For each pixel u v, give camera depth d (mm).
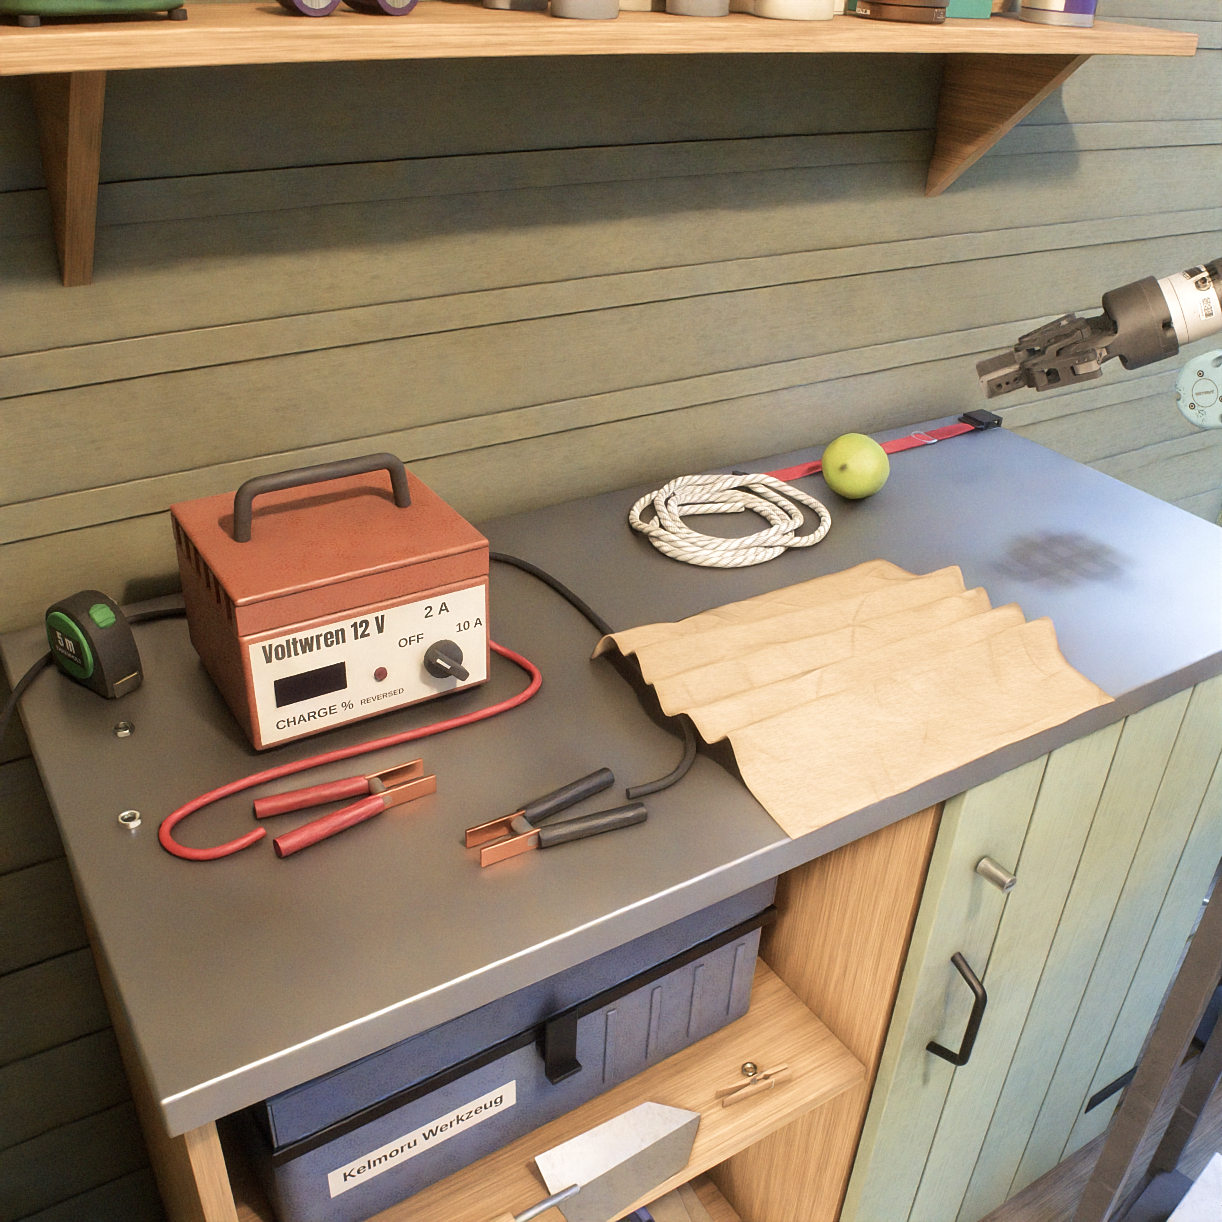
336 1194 881
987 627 959
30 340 854
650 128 1051
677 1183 977
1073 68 1090
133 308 883
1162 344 1037
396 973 655
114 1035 1185
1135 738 999
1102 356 1046
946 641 938
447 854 740
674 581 1053
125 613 967
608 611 1004
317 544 812
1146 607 1051
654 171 1069
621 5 882
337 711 824
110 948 659
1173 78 1397
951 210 1297
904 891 966
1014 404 1514
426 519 851
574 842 755
